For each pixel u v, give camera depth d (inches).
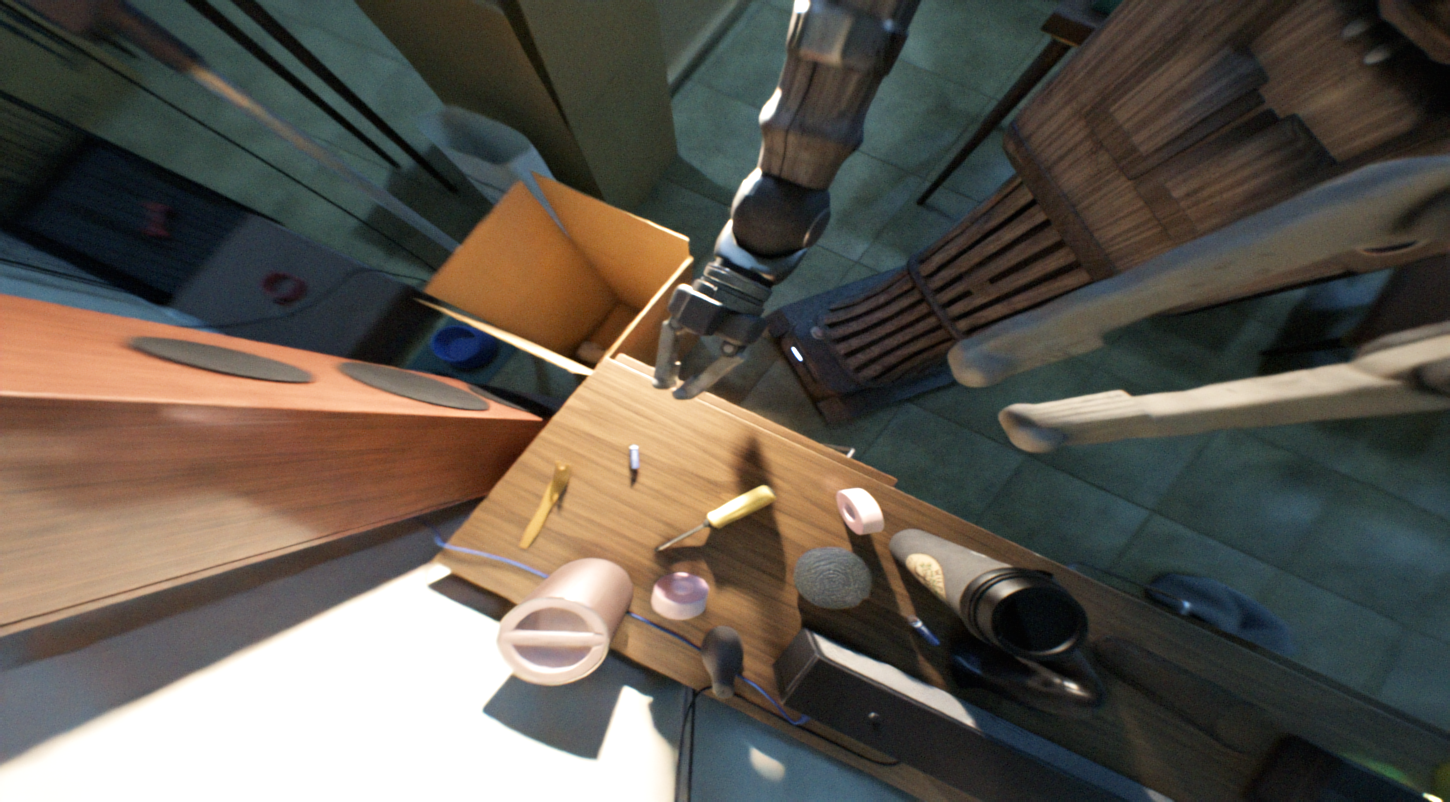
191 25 39.51
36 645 8.97
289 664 10.99
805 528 15.66
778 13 38.94
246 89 39.01
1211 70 7.91
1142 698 15.12
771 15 38.94
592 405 16.06
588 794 11.18
